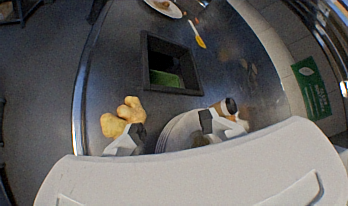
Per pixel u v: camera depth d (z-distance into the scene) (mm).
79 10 981
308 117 290
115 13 310
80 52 946
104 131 188
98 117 207
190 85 477
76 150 145
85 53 204
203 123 89
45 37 648
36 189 271
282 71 403
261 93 480
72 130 153
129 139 94
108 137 207
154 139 270
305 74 303
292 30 319
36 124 510
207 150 53
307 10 155
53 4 666
